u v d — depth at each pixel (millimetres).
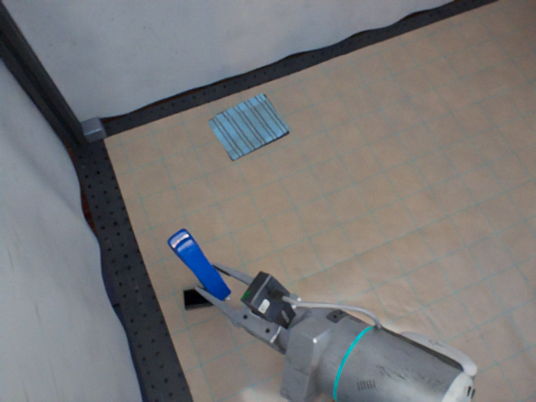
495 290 935
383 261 955
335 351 535
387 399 490
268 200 1006
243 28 1005
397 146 1059
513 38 1185
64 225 784
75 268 772
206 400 852
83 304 706
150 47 952
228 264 951
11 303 480
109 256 956
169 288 931
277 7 995
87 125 1034
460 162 1046
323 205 1003
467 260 957
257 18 998
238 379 866
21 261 535
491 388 864
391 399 488
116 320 877
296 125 1080
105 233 975
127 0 835
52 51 871
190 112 1091
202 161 1041
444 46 1173
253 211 996
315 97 1110
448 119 1090
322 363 540
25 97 844
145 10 868
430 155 1049
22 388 431
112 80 981
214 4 920
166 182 1021
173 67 1029
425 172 1035
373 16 1154
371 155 1050
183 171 1031
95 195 1008
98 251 949
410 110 1096
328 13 1068
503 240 975
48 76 876
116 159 1041
